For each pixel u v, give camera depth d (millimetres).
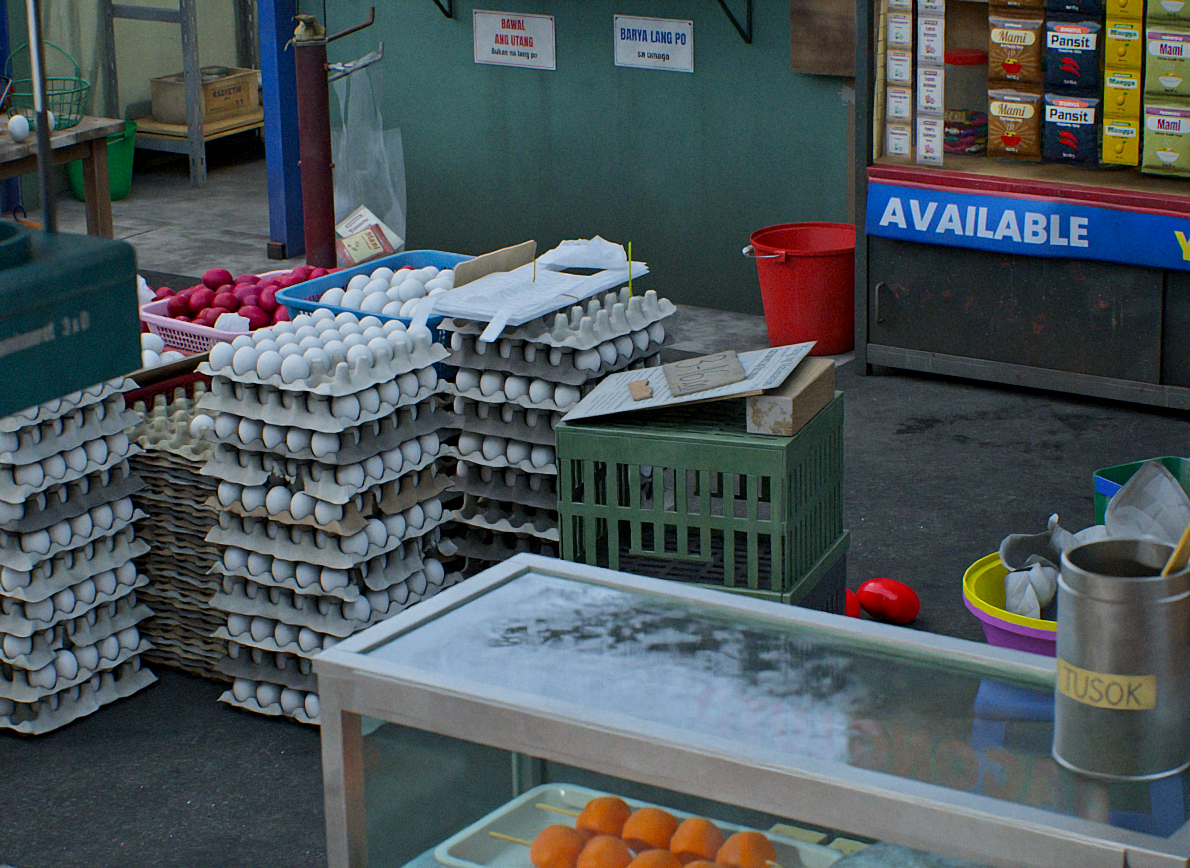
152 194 8601
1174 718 1567
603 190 7305
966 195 6363
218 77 8829
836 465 4666
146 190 8655
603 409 4530
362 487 4621
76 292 1243
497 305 4807
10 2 8255
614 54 7186
